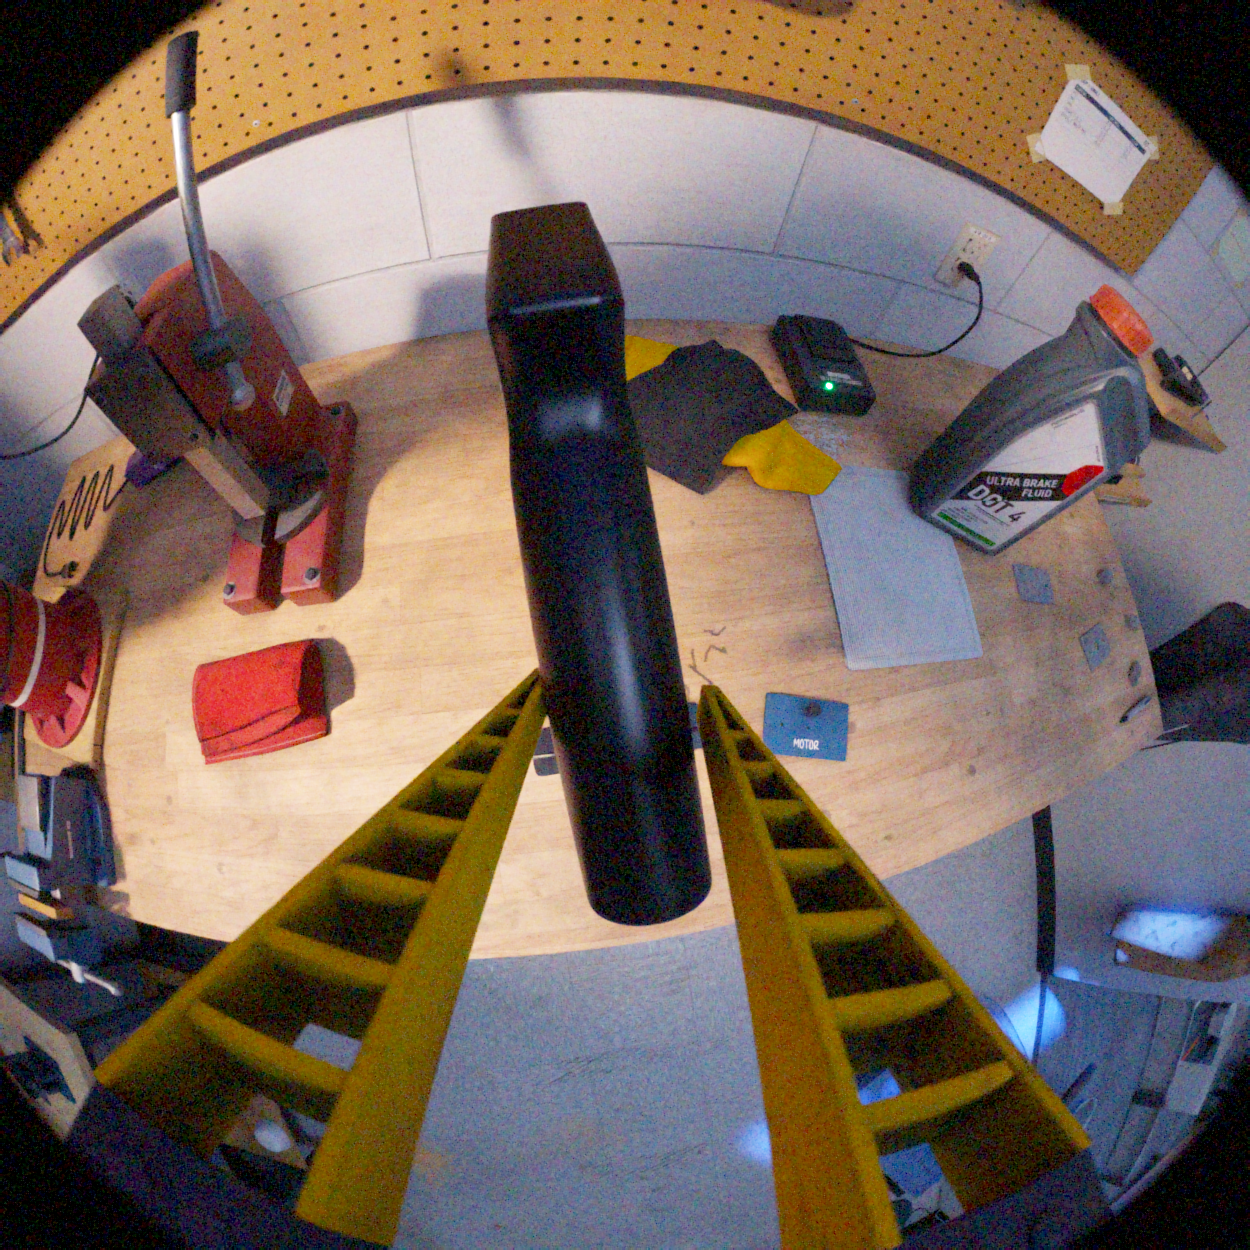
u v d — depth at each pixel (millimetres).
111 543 428
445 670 432
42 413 337
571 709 93
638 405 519
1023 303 514
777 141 334
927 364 633
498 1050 1029
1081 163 214
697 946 1171
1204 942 426
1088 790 1090
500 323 74
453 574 459
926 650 479
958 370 643
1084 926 994
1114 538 961
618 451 94
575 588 91
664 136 333
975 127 239
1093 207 272
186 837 352
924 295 539
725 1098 1023
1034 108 175
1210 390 493
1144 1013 1046
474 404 520
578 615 91
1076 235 349
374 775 399
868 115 267
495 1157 894
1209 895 526
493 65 216
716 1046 1080
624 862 95
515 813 403
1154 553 821
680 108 299
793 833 70
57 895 231
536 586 95
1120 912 783
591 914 383
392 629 438
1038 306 511
